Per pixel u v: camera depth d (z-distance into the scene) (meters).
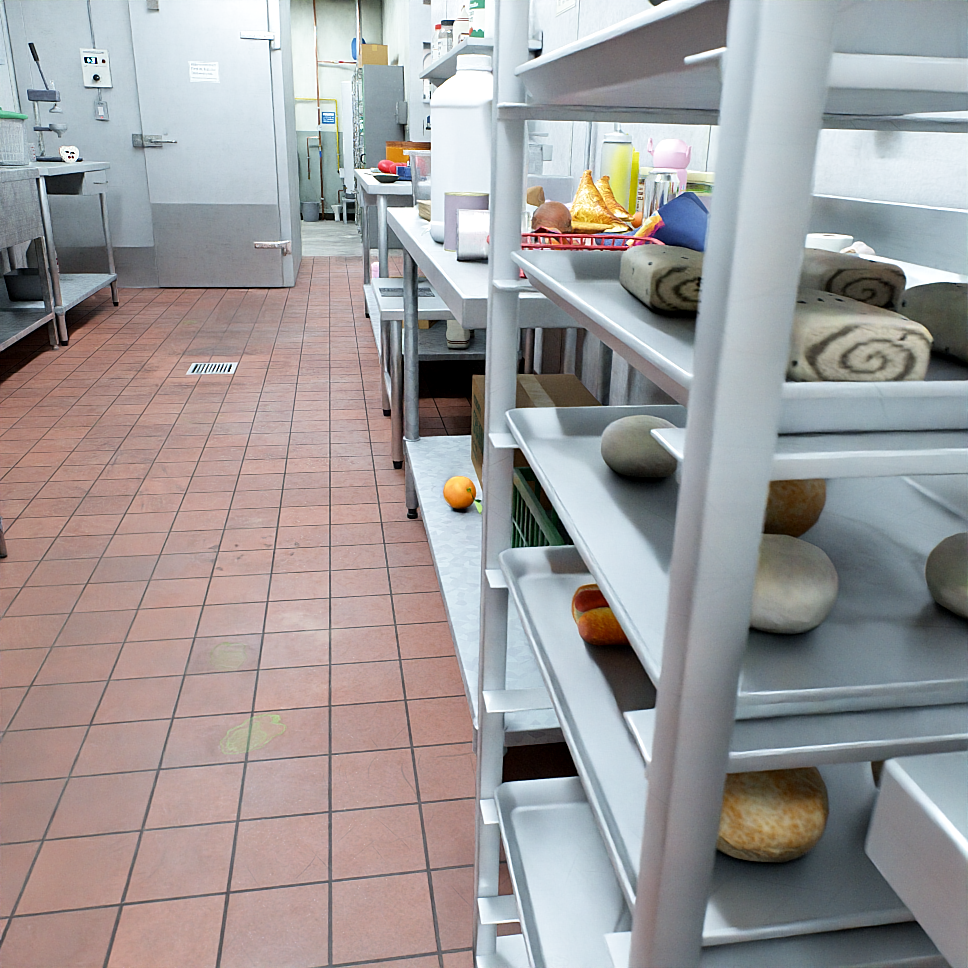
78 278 5.605
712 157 1.975
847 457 0.346
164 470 3.004
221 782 1.554
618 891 0.852
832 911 0.485
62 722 1.702
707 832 0.371
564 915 0.823
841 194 1.481
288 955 1.228
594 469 0.730
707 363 0.307
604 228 1.717
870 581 0.550
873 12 0.301
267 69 6.208
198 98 6.200
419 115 8.408
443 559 1.845
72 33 6.004
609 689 0.679
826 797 0.513
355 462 3.125
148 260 6.593
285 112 6.488
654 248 0.667
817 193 1.554
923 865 0.270
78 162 5.332
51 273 4.592
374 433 3.442
